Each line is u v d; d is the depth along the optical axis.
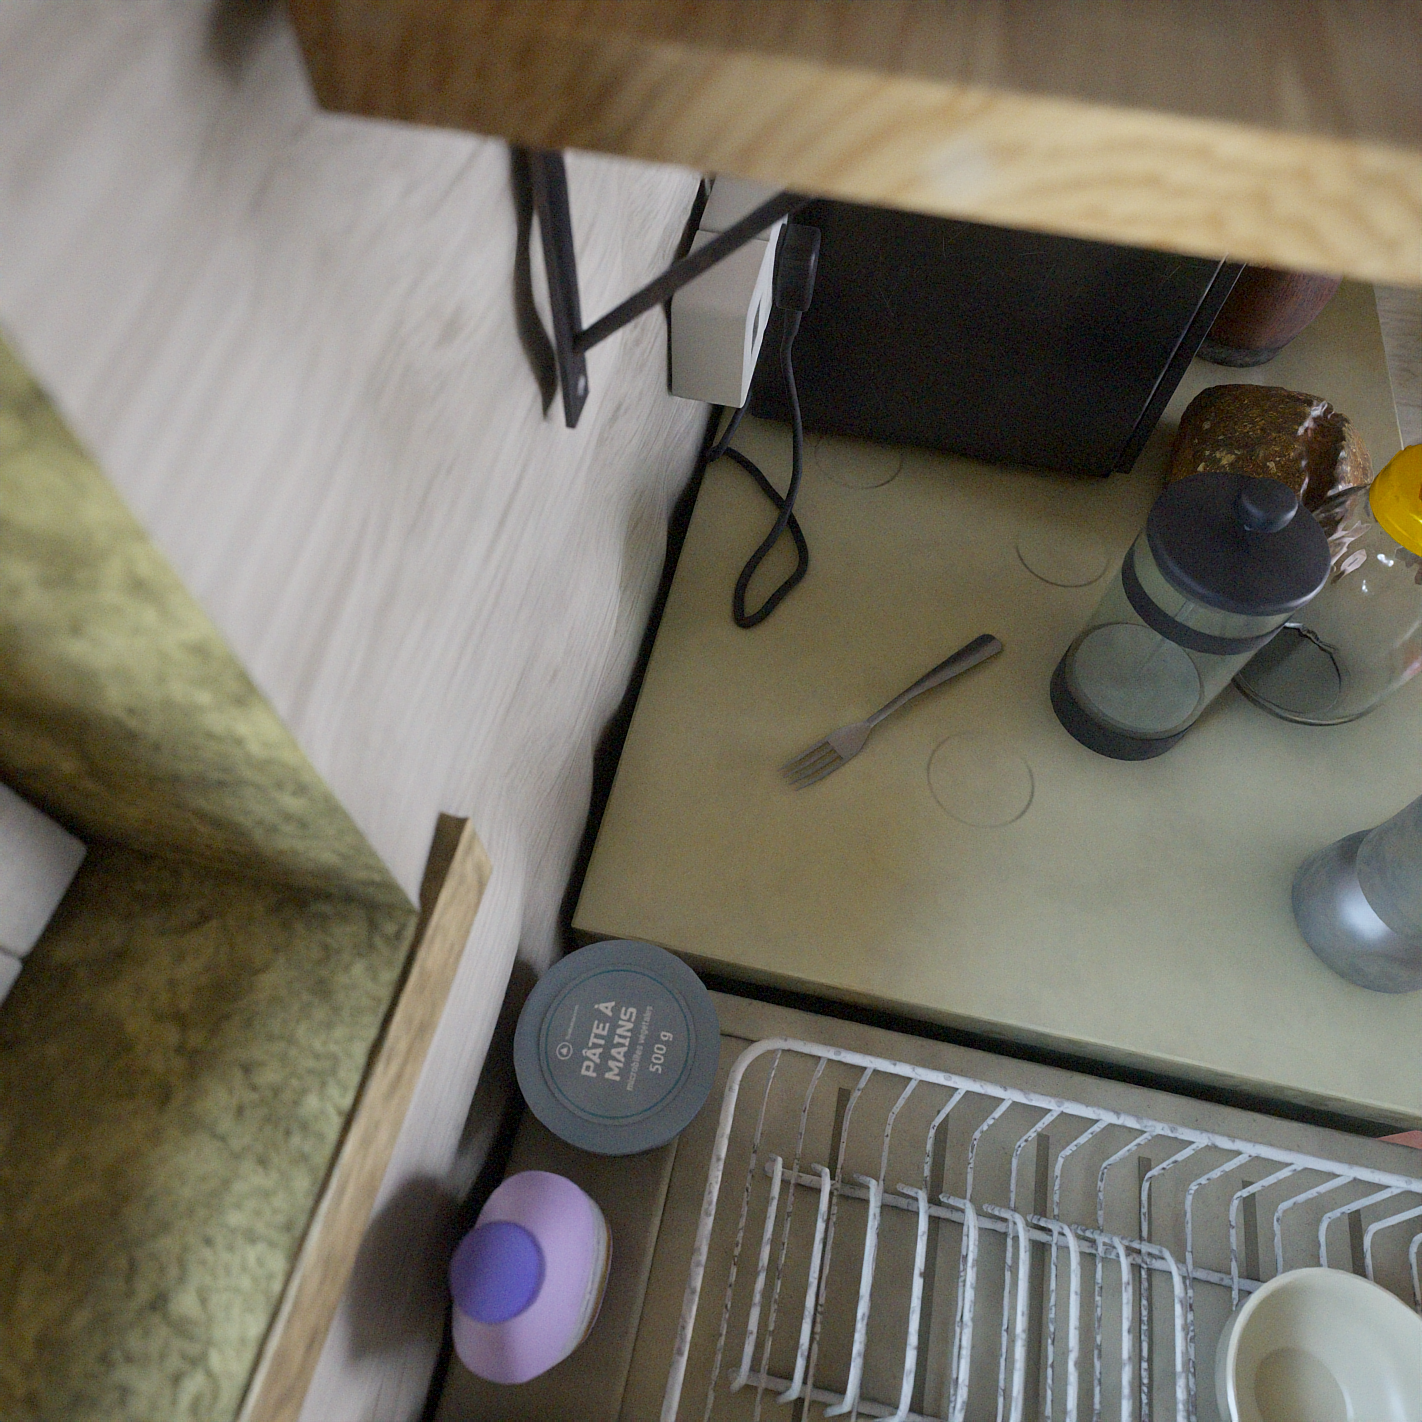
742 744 0.689
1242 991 0.613
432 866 0.360
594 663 0.575
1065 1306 0.549
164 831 0.327
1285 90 0.165
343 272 0.240
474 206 0.291
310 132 0.216
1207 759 0.694
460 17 0.170
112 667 0.222
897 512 0.799
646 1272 0.548
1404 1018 0.607
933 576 0.768
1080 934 0.628
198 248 0.177
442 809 0.375
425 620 0.325
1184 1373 0.445
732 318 0.563
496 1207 0.399
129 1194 0.300
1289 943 0.629
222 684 0.217
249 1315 0.286
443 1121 0.459
